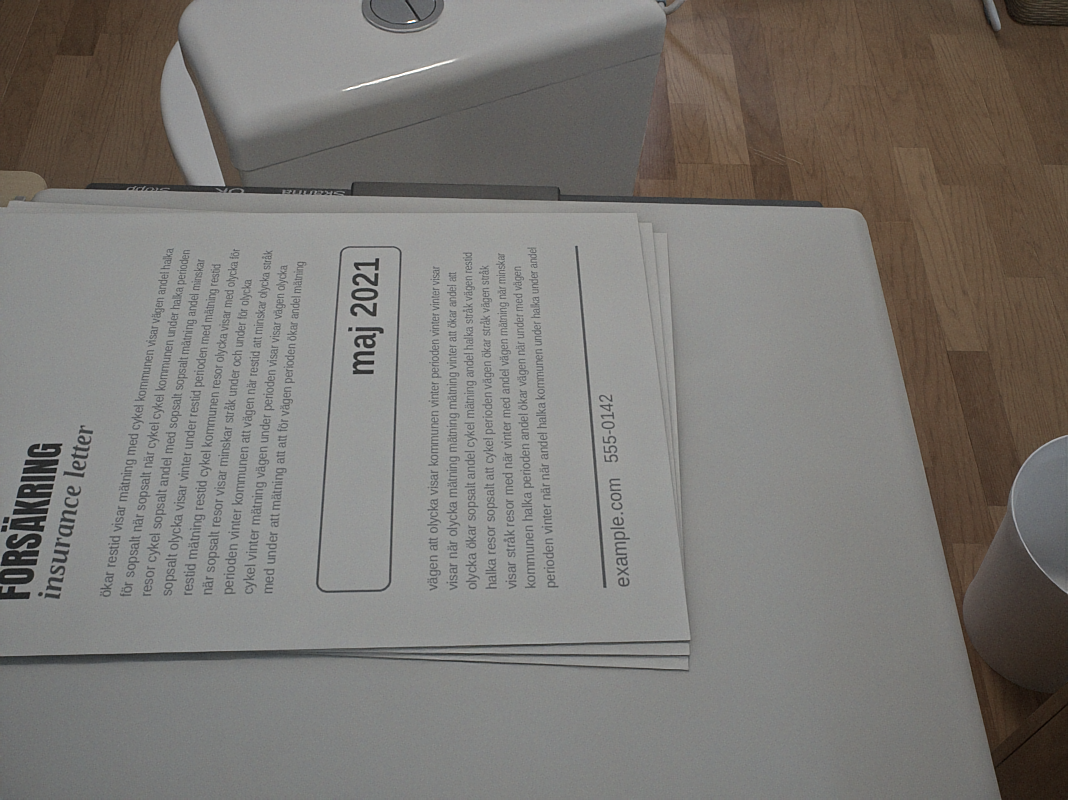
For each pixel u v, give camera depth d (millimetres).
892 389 488
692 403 479
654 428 465
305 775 385
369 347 482
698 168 2041
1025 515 1519
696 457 464
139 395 463
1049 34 2303
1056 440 1409
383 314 493
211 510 436
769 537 444
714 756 395
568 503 444
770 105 2145
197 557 425
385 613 416
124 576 419
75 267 501
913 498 457
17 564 420
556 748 394
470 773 388
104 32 2181
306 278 503
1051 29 2313
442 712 399
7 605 411
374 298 498
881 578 436
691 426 472
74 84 2095
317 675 405
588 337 491
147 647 405
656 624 419
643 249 524
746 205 606
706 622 423
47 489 438
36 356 472
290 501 439
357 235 520
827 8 2320
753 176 2036
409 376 475
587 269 514
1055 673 1451
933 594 433
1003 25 2314
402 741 393
